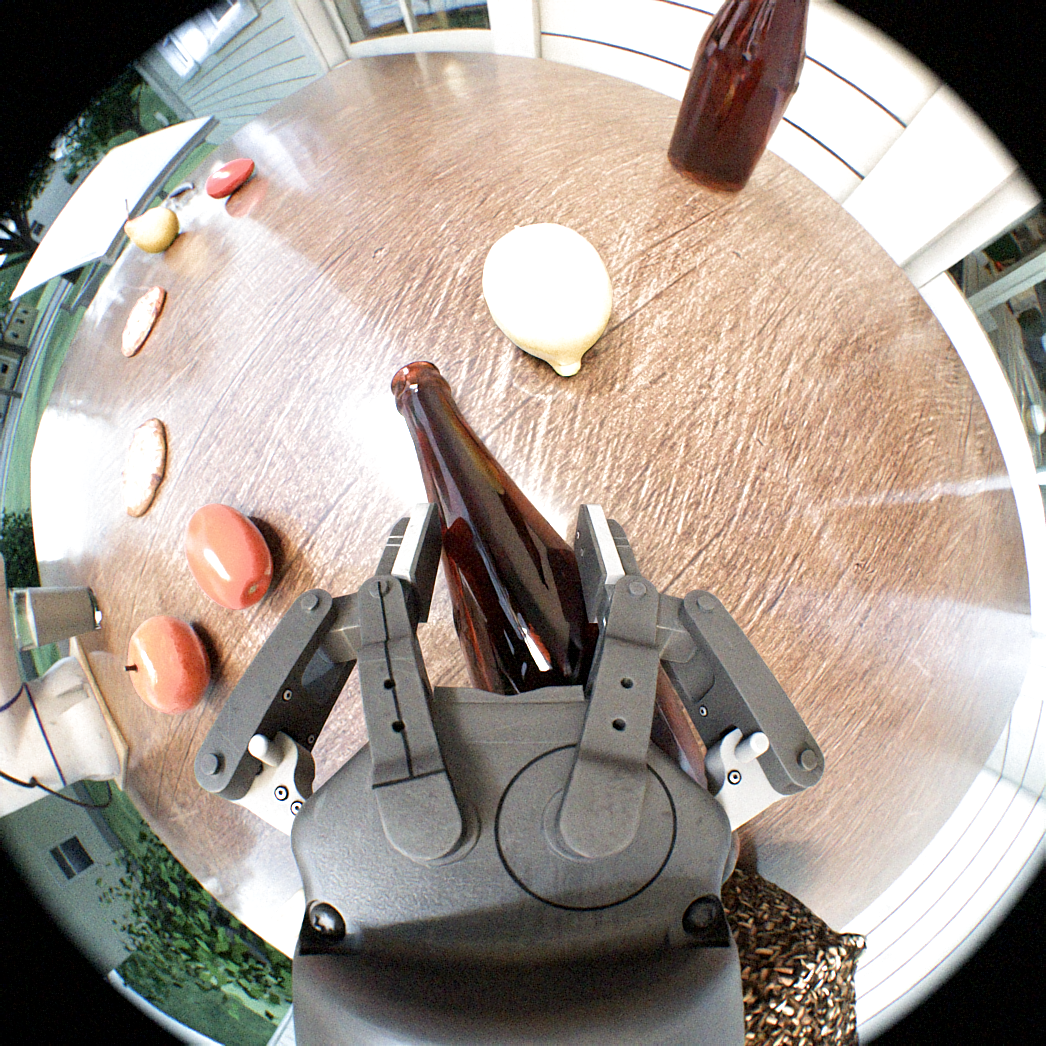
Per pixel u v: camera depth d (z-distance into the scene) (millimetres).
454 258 176
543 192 174
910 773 149
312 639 71
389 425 176
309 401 179
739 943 73
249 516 181
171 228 178
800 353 164
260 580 151
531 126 175
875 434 160
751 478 166
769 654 164
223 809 184
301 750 57
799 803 159
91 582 199
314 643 72
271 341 182
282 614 179
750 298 166
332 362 179
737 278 166
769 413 165
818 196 160
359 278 179
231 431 183
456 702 64
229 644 182
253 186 193
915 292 153
